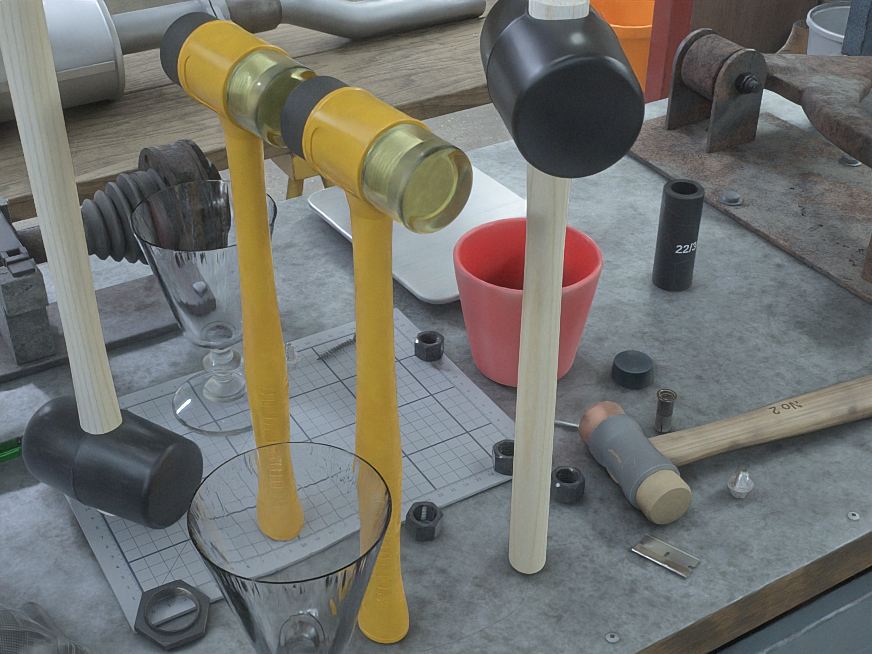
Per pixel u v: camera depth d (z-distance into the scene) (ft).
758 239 3.540
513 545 2.400
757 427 2.696
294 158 5.101
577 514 2.573
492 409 2.851
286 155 5.144
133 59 5.690
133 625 2.297
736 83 3.849
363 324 1.882
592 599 2.374
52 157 2.072
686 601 2.370
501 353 2.862
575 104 1.683
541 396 2.159
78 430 2.435
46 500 2.600
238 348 3.071
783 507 2.594
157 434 2.426
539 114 1.685
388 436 1.998
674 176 3.827
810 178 3.821
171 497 2.437
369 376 1.933
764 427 2.699
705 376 2.983
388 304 1.861
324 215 3.530
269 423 2.298
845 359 3.045
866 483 2.659
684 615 2.340
